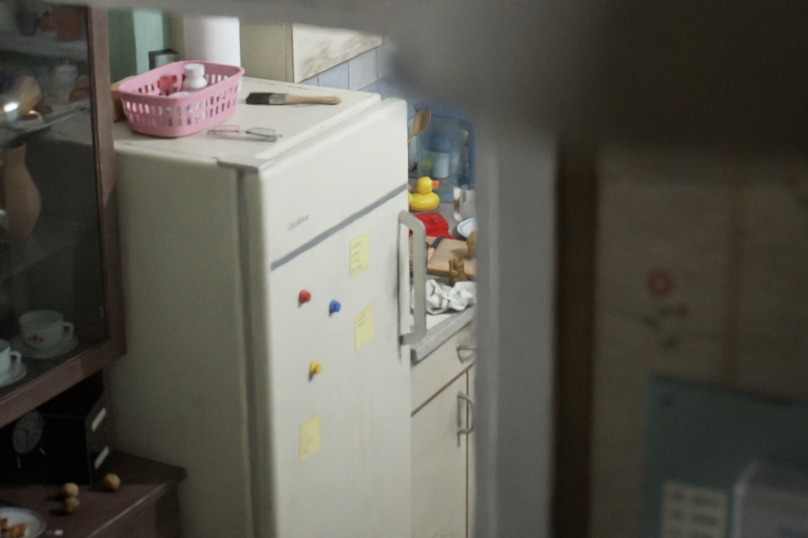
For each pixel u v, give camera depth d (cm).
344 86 473.5
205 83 365.6
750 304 158.8
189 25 376.8
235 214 333.6
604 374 167.7
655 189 161.4
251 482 346.1
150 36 398.8
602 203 164.3
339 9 174.4
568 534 173.1
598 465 169.9
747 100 45.0
